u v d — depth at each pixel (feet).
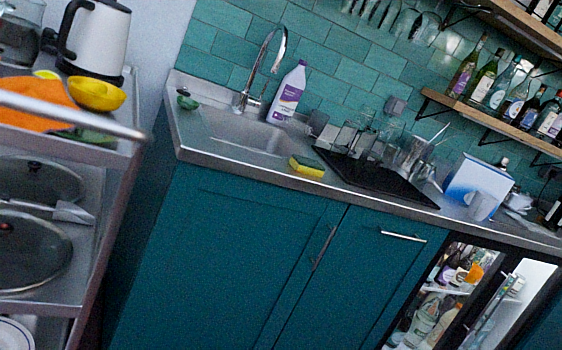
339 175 4.296
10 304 2.662
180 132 3.492
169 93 4.499
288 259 4.249
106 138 2.661
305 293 4.518
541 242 5.493
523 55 6.399
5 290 2.761
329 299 4.727
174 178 3.404
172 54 4.768
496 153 7.197
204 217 3.696
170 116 3.979
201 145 3.415
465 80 5.696
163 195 3.510
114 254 5.203
